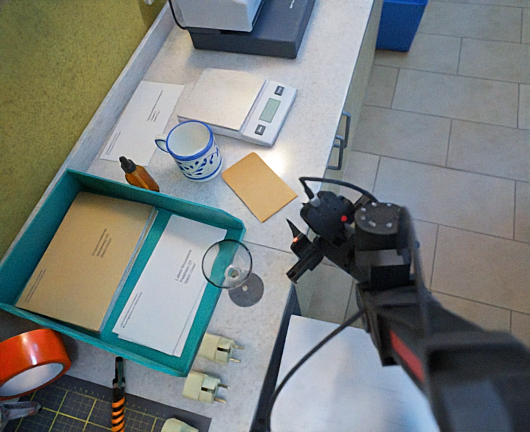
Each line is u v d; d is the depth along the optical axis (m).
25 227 0.627
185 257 0.618
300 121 0.731
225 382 0.532
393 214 0.407
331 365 0.534
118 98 0.770
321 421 0.504
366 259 0.403
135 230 0.640
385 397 0.509
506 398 0.166
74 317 0.581
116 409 0.511
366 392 0.514
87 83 0.698
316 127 0.720
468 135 1.732
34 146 0.619
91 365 0.562
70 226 0.657
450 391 0.161
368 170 1.702
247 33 0.789
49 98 0.626
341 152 0.840
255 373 0.534
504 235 1.501
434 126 1.774
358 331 0.551
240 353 0.548
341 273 1.501
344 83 0.764
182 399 0.528
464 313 1.384
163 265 0.615
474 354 0.205
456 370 0.192
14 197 0.605
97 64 0.712
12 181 0.595
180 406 0.524
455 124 1.767
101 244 0.634
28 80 0.583
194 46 0.846
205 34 0.806
